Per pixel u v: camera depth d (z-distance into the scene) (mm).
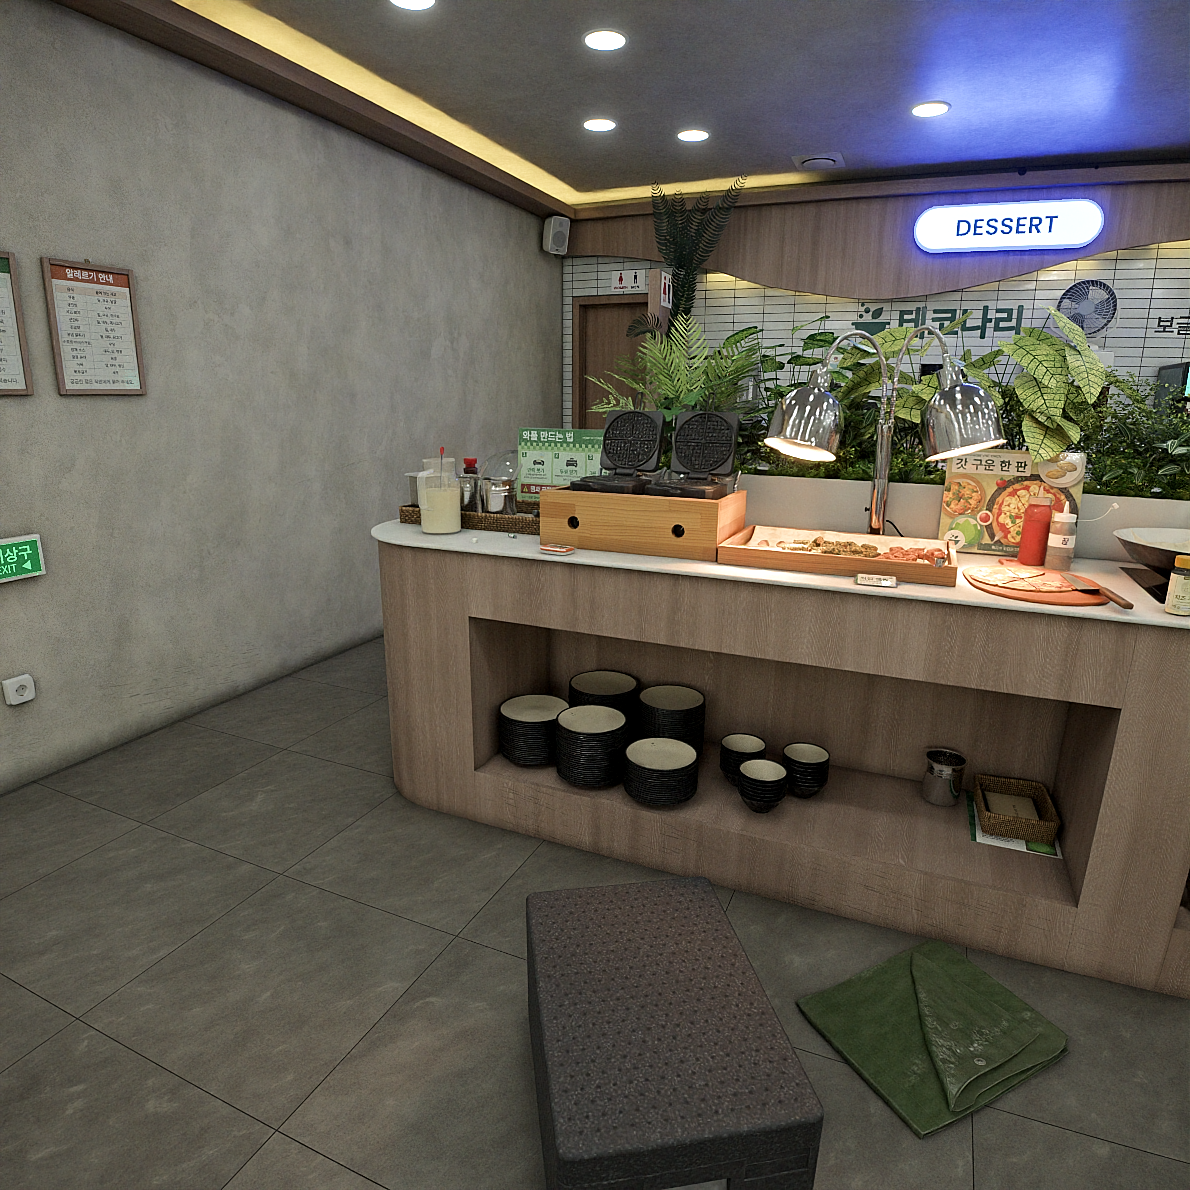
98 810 2406
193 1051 1509
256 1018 1601
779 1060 1153
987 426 1779
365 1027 1589
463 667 2276
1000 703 2169
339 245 3634
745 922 1941
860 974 1739
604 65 3231
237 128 3022
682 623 1954
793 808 2157
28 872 2071
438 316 4426
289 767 2729
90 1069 1452
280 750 2860
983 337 4741
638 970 1344
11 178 2286
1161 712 1554
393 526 2503
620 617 2023
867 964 1790
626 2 2693
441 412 4566
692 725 2358
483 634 2315
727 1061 1152
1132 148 4006
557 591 2083
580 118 3869
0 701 2453
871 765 2369
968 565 2006
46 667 2585
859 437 2370
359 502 3992
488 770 2361
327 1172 1271
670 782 2134
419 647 2328
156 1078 1441
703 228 5147
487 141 4232
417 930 1895
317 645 3823
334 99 3228
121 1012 1599
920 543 2099
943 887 1835
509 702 2477
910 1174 1276
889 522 2267
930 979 1704
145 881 2055
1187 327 4290
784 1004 1668
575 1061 1150
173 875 2086
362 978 1728
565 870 2155
